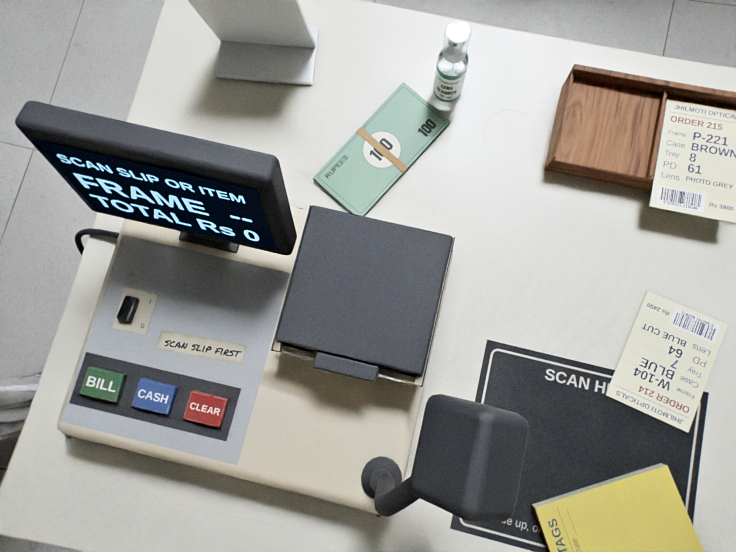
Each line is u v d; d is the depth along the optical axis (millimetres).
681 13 1577
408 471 518
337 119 579
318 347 434
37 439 535
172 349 494
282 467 474
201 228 444
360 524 512
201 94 589
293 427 479
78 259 1519
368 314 437
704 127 532
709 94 526
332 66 589
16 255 1527
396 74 585
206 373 489
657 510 493
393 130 568
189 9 605
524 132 569
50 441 534
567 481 511
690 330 528
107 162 382
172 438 481
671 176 526
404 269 442
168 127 584
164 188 396
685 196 522
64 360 547
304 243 449
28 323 1494
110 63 1613
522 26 1588
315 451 475
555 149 528
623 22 1579
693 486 507
